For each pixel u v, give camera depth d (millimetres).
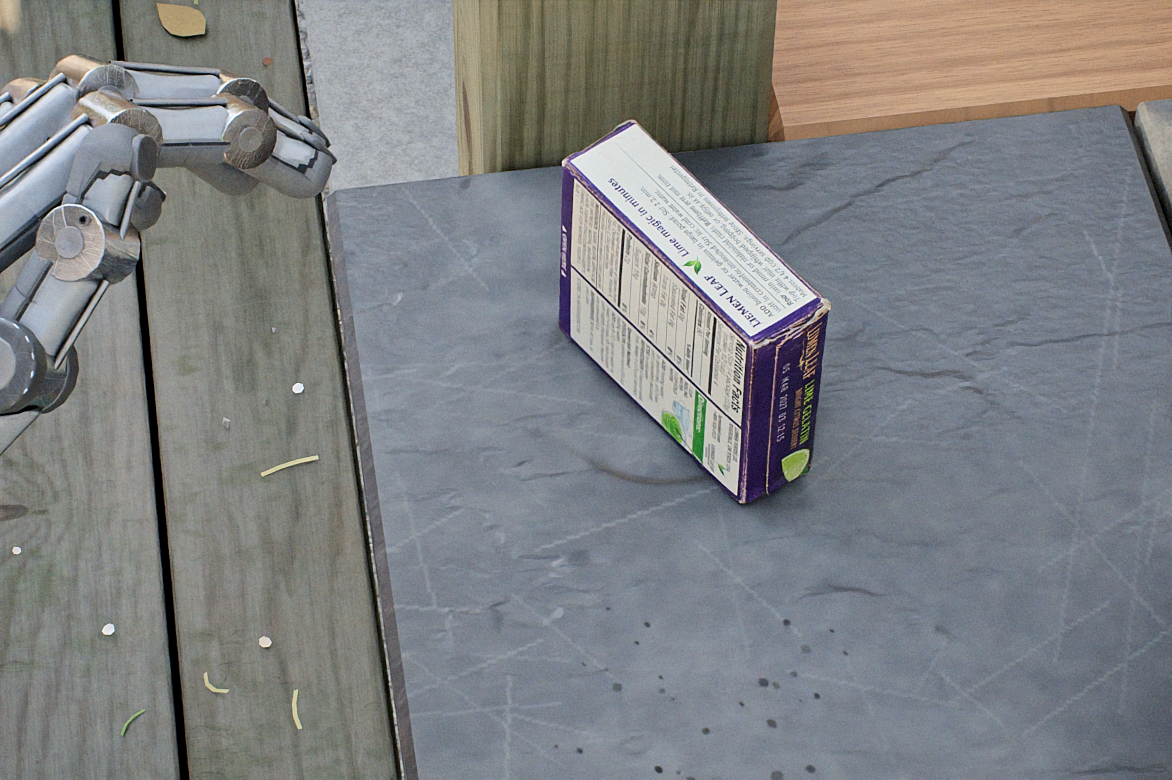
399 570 910
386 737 1937
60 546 2024
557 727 878
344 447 2073
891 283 978
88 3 2322
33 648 1976
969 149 1012
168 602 2168
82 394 2099
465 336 964
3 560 2017
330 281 2197
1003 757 873
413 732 877
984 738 877
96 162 767
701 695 885
